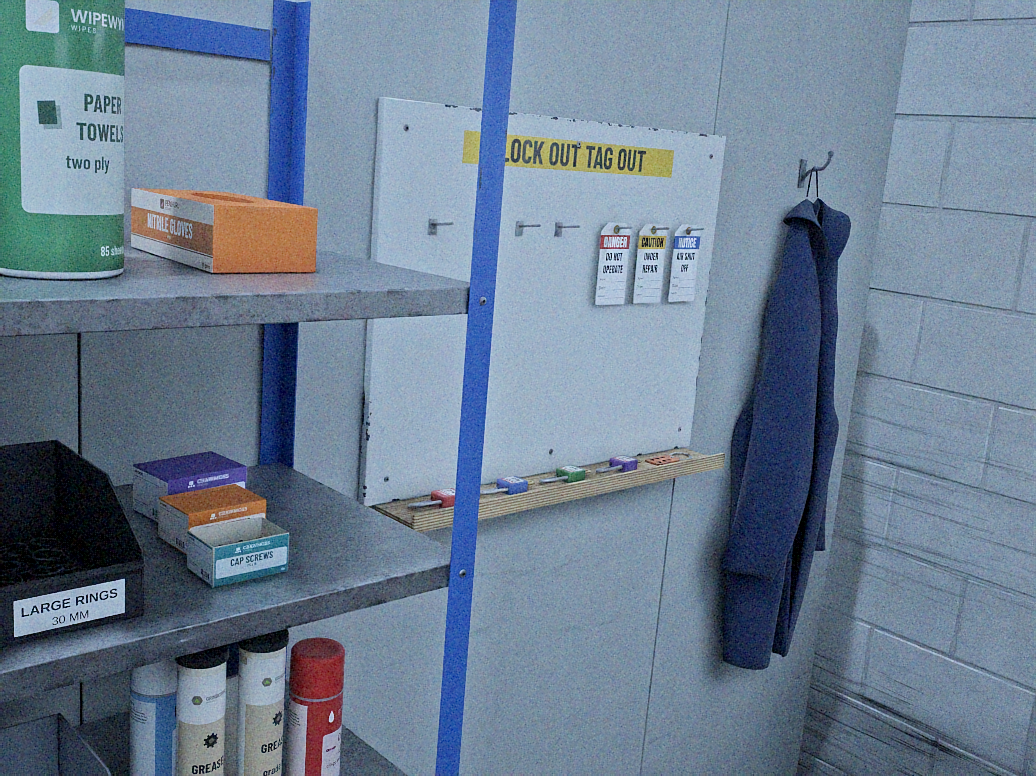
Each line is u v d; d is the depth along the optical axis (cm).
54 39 94.3
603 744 228.1
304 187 153.0
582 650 216.7
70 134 96.6
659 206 200.5
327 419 163.9
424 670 188.7
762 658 241.0
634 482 196.2
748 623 238.9
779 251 232.6
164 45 134.7
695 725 250.2
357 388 166.4
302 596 112.8
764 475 227.2
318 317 106.3
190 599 109.9
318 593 113.9
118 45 99.4
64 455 117.3
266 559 116.7
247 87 144.1
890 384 258.6
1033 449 235.0
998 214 236.7
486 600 195.3
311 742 129.5
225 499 125.5
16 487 117.3
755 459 228.4
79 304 90.5
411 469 174.1
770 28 214.6
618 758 232.7
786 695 275.6
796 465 226.8
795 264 226.7
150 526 129.0
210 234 111.8
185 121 139.5
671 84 199.0
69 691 145.4
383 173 158.6
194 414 149.1
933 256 247.9
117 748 141.4
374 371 165.1
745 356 232.5
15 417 133.1
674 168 201.0
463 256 171.9
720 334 224.9
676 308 210.1
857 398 265.4
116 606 103.3
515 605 200.7
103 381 139.5
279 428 157.5
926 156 247.2
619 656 225.3
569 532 206.5
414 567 123.0
